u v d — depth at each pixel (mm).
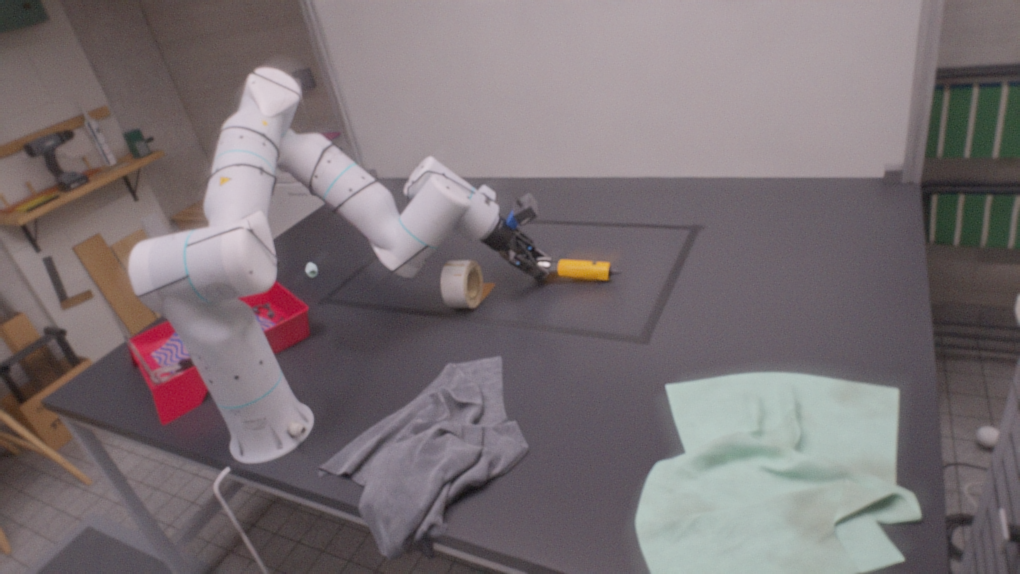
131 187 3116
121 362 1578
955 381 2016
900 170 1541
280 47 2891
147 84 3210
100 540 2174
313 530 2032
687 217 1629
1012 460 1018
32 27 2676
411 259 1301
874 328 1128
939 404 1951
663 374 1139
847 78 1521
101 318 3040
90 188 2719
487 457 1014
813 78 1555
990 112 1797
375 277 1694
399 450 1051
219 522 2142
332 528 2024
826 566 775
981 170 1928
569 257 1574
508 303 1449
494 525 933
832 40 1493
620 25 1698
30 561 2156
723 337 1193
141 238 3168
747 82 1630
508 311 1420
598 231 1661
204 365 1064
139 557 2073
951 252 2094
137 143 2976
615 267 1489
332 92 2233
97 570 2059
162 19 3125
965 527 1598
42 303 2808
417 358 1336
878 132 1553
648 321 1283
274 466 1138
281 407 1153
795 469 884
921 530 790
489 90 1983
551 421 1095
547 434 1070
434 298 1536
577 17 1738
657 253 1505
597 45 1755
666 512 890
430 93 2088
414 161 2273
